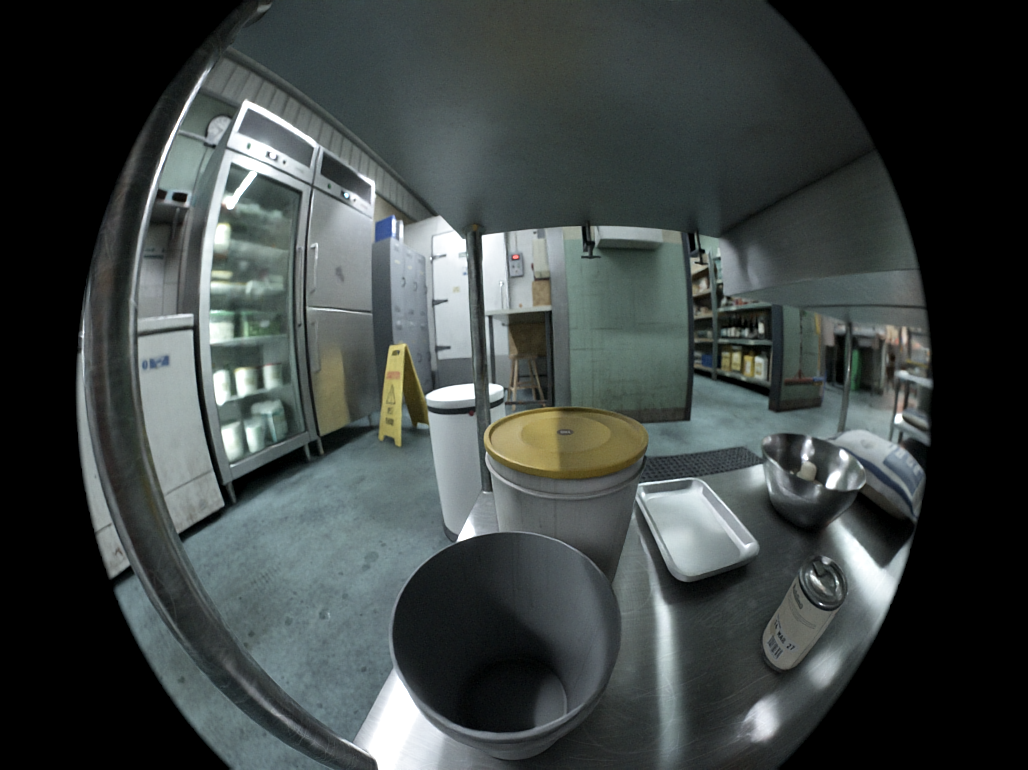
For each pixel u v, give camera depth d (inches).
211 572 12.44
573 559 6.93
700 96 4.47
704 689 4.36
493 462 12.13
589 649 5.62
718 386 100.43
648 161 10.22
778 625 3.84
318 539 26.20
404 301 110.71
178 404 16.41
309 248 45.24
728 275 16.79
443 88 6.16
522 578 8.15
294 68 2.50
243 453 34.02
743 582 8.50
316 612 15.65
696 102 4.89
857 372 44.28
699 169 9.31
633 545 15.08
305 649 11.36
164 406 13.34
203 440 21.40
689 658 6.24
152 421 10.57
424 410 71.51
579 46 4.18
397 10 2.26
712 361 115.62
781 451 15.18
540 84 6.26
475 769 3.52
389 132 7.93
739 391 86.24
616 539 10.81
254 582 15.38
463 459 27.37
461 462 27.44
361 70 4.12
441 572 7.12
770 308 73.83
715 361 112.42
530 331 106.73
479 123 8.53
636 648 7.97
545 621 7.94
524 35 3.96
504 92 6.73
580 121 8.24
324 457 53.52
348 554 24.82
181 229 17.66
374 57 3.79
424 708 2.61
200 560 12.63
